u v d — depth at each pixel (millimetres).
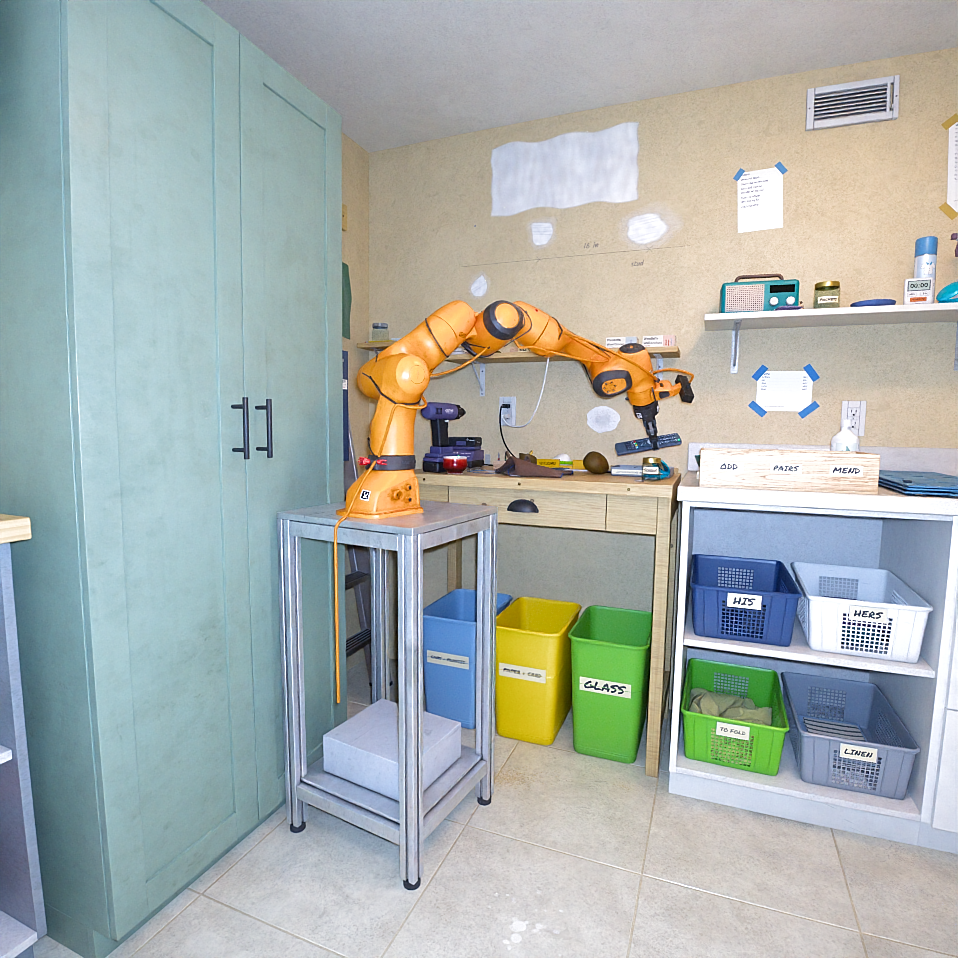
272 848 1414
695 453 2029
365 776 1425
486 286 2291
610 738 1806
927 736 1366
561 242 2164
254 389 1324
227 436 1256
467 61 1810
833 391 1867
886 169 1757
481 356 1627
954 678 1303
